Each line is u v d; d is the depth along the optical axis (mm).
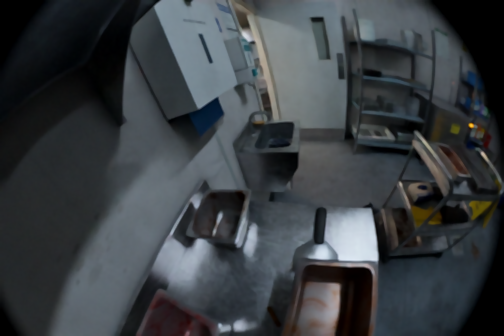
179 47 241
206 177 590
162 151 394
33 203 103
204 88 344
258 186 947
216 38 352
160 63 258
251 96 981
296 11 909
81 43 86
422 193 507
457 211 278
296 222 428
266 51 1468
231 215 522
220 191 477
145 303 299
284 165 752
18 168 71
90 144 212
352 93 1468
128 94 270
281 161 741
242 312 292
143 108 318
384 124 1503
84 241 200
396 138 1269
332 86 1461
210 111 497
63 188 165
